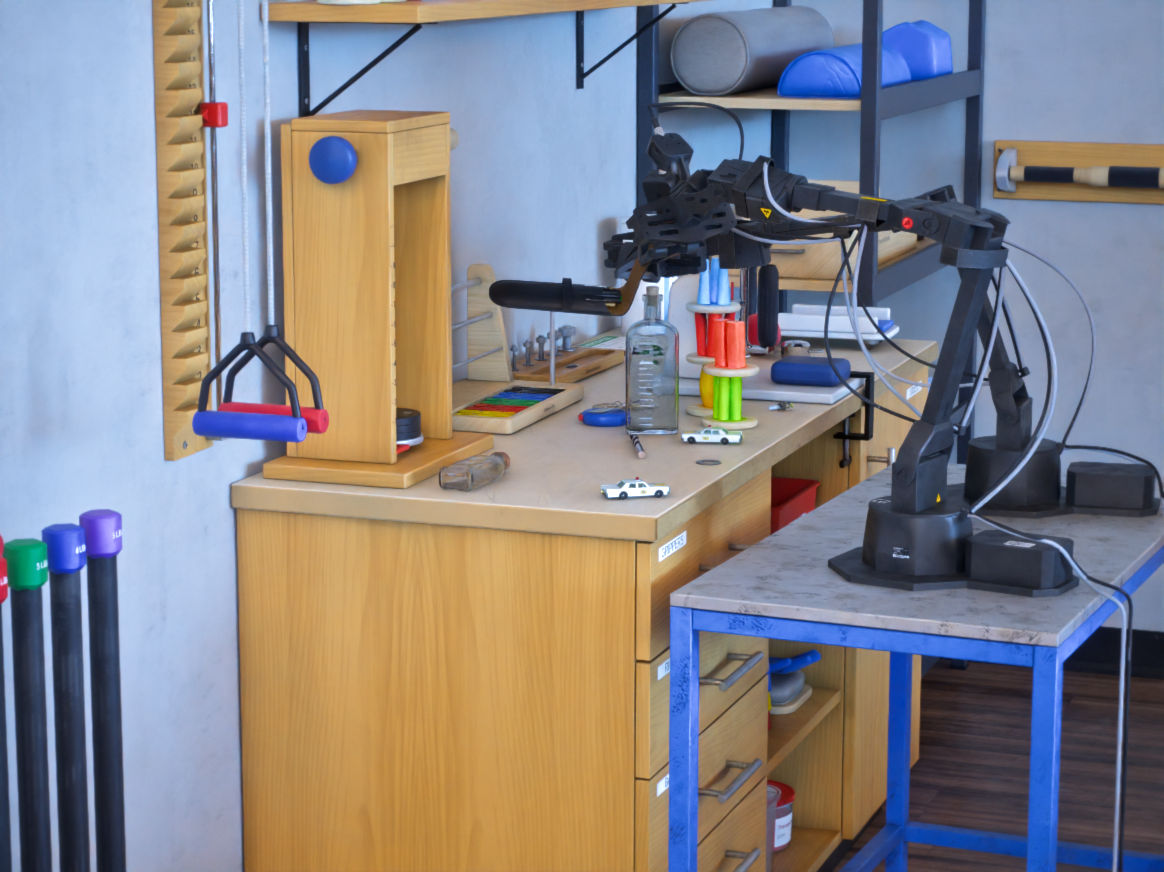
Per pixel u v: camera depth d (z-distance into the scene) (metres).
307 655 3.482
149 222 3.229
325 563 3.450
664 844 3.425
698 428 3.853
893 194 5.705
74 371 3.088
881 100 4.750
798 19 5.212
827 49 4.876
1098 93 5.524
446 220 3.601
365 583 3.435
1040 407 5.676
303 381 3.506
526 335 4.427
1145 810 4.831
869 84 4.715
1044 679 3.060
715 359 3.864
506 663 3.387
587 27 4.605
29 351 2.995
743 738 3.735
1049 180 5.482
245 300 2.862
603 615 3.331
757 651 3.640
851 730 4.347
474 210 4.183
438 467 3.523
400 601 3.423
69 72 3.036
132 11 3.159
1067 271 5.608
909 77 5.206
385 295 3.446
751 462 3.637
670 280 4.696
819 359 4.151
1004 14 5.562
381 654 3.445
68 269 3.061
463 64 4.105
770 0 5.629
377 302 3.451
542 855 3.416
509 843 3.429
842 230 3.734
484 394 3.992
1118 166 5.439
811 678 4.352
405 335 3.649
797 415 3.957
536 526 3.328
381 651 3.444
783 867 4.211
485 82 4.192
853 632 3.145
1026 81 5.570
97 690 2.884
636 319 4.705
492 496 3.388
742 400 4.083
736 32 4.844
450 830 3.454
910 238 5.293
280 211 3.555
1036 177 5.487
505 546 3.360
